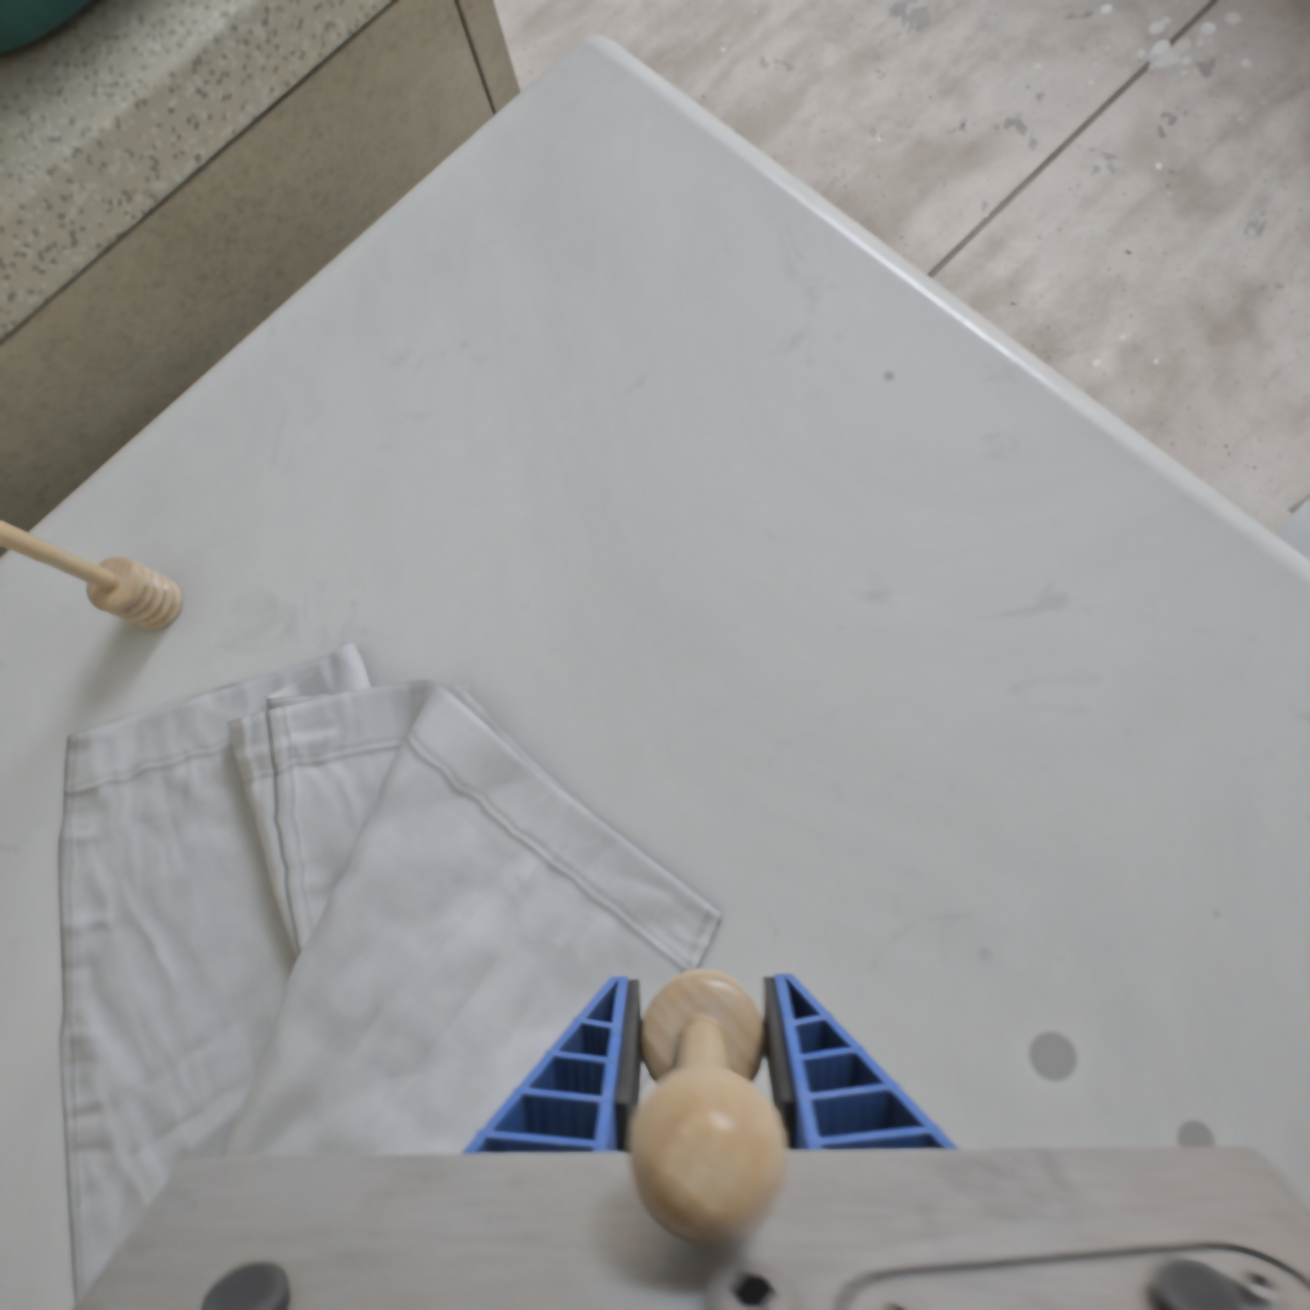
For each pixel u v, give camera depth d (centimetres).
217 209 38.9
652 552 32.8
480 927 29.5
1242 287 122.7
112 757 33.0
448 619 33.1
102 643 34.3
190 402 36.4
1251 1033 27.4
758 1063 14.7
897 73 136.0
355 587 33.8
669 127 36.8
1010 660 30.6
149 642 34.1
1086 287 125.1
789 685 31.2
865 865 29.6
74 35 34.7
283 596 34.0
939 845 29.5
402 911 28.7
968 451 32.4
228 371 36.4
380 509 34.4
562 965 29.6
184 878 31.7
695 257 35.4
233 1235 7.6
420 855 29.1
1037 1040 28.0
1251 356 120.4
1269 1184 7.8
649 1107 7.1
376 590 33.6
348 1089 27.6
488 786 30.2
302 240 43.1
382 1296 7.0
